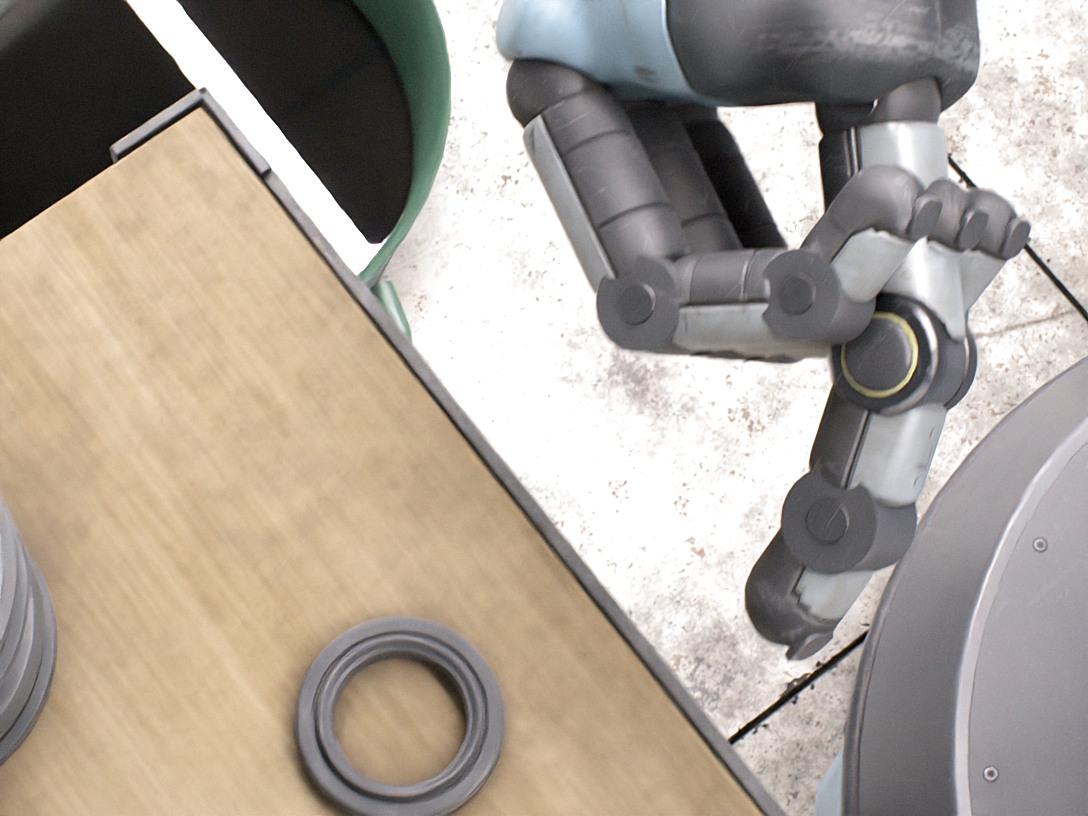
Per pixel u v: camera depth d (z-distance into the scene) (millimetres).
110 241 758
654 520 1689
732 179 678
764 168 1786
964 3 627
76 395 739
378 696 706
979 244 639
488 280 1752
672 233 623
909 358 607
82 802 694
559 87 633
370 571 720
